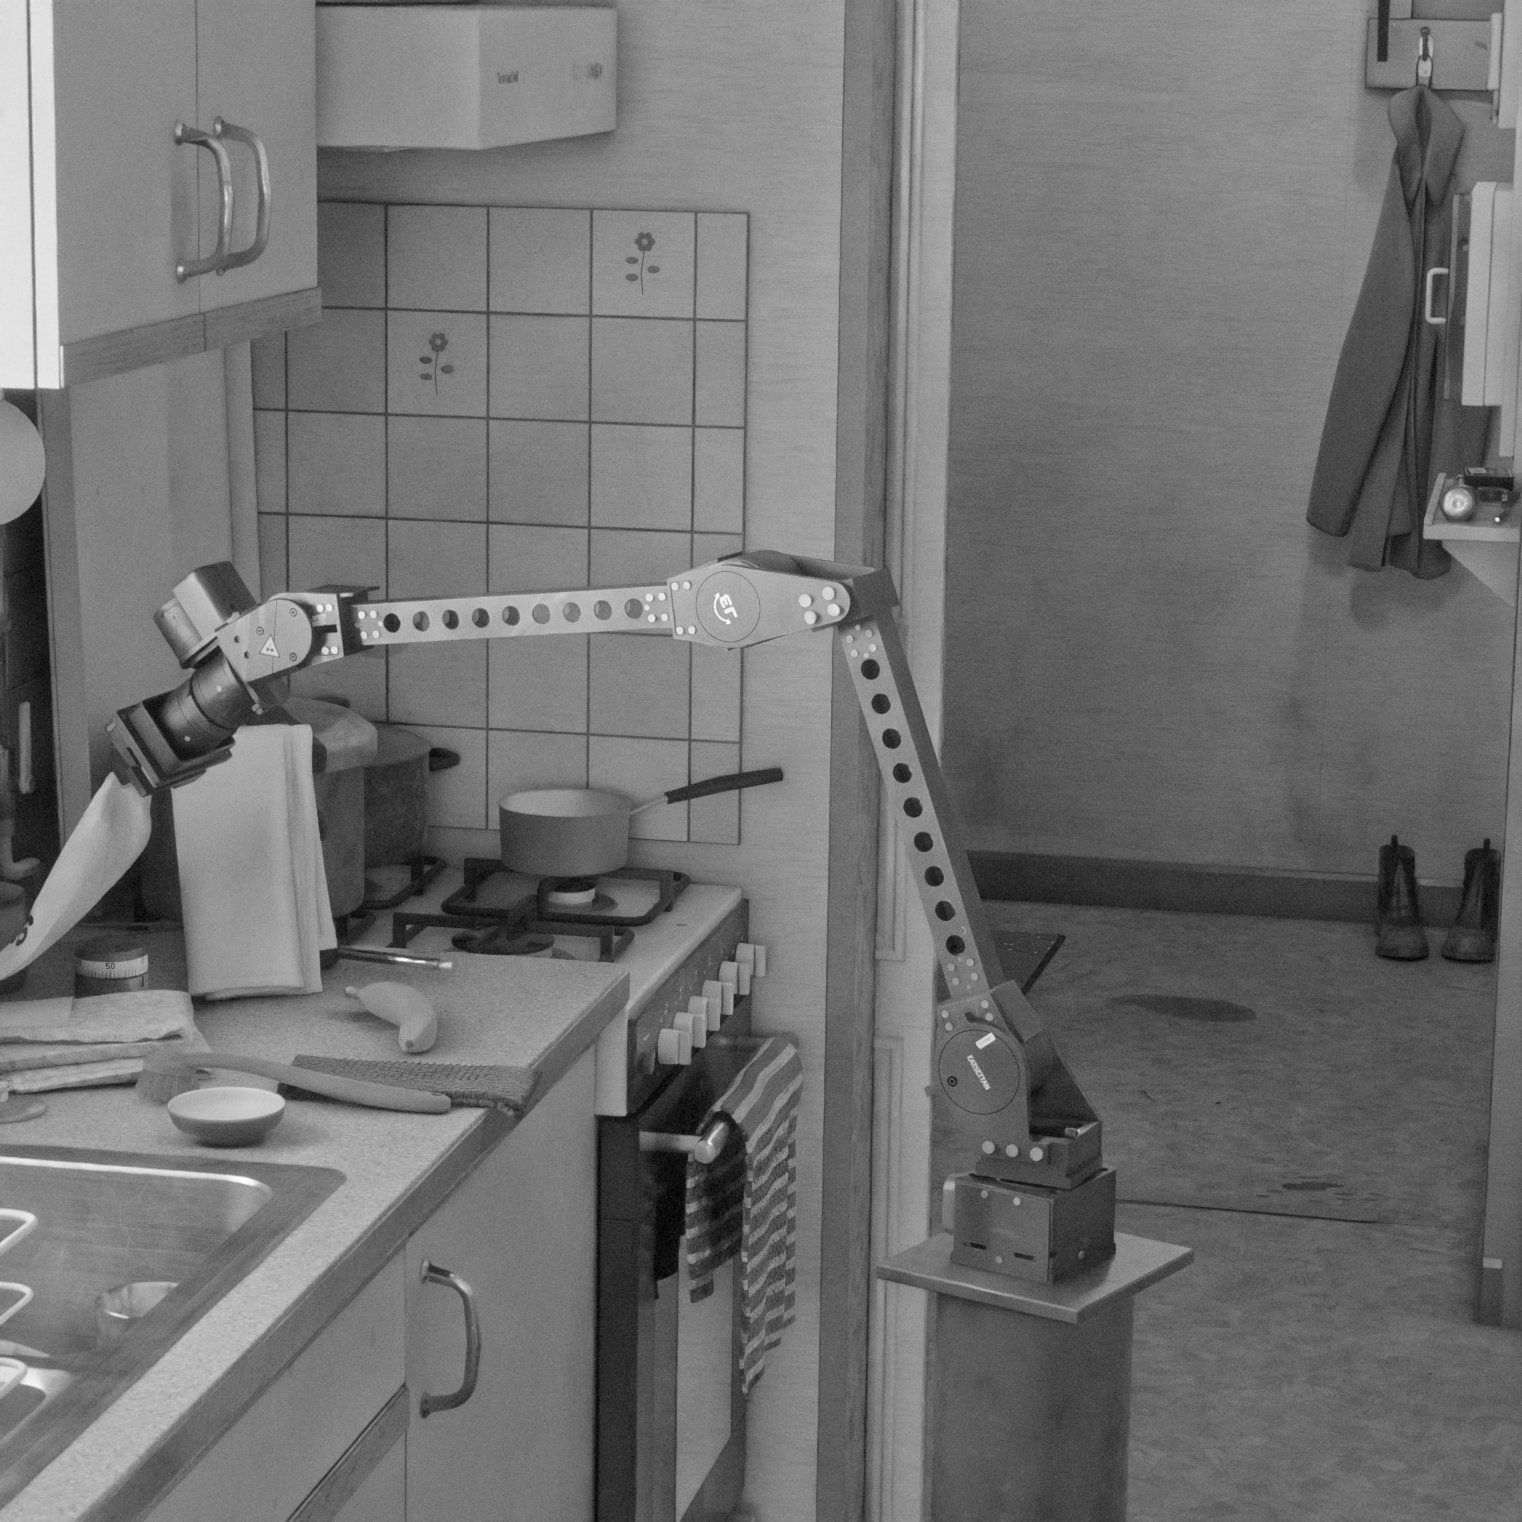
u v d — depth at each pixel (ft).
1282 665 24.589
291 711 12.018
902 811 9.540
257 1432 8.684
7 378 9.483
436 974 11.400
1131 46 24.069
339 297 13.089
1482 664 24.329
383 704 13.325
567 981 11.343
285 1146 9.704
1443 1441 15.922
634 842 13.260
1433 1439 15.943
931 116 13.036
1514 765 16.857
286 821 11.133
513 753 13.260
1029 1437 9.480
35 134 9.358
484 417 13.070
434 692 13.278
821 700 13.033
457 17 11.145
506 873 13.309
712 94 12.730
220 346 10.536
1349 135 23.898
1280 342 24.217
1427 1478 15.523
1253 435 24.358
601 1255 11.818
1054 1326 9.426
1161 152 24.152
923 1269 9.530
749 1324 12.078
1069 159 24.276
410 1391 9.872
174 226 10.176
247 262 10.497
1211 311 24.269
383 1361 9.622
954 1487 9.609
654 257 12.841
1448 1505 15.250
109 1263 9.520
